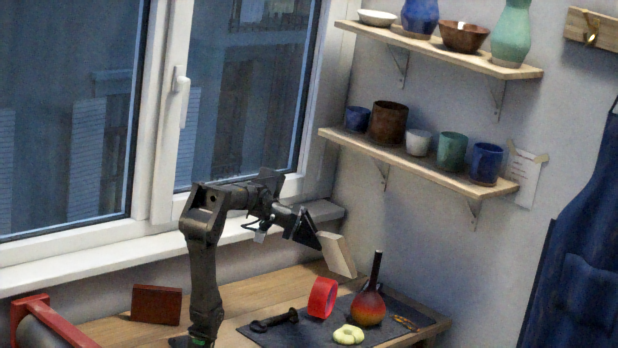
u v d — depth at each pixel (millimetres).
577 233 2437
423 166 2618
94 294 2498
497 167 2515
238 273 2859
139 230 2598
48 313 2242
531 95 2511
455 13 2631
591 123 2398
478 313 2781
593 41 2322
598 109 2375
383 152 2687
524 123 2545
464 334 2832
